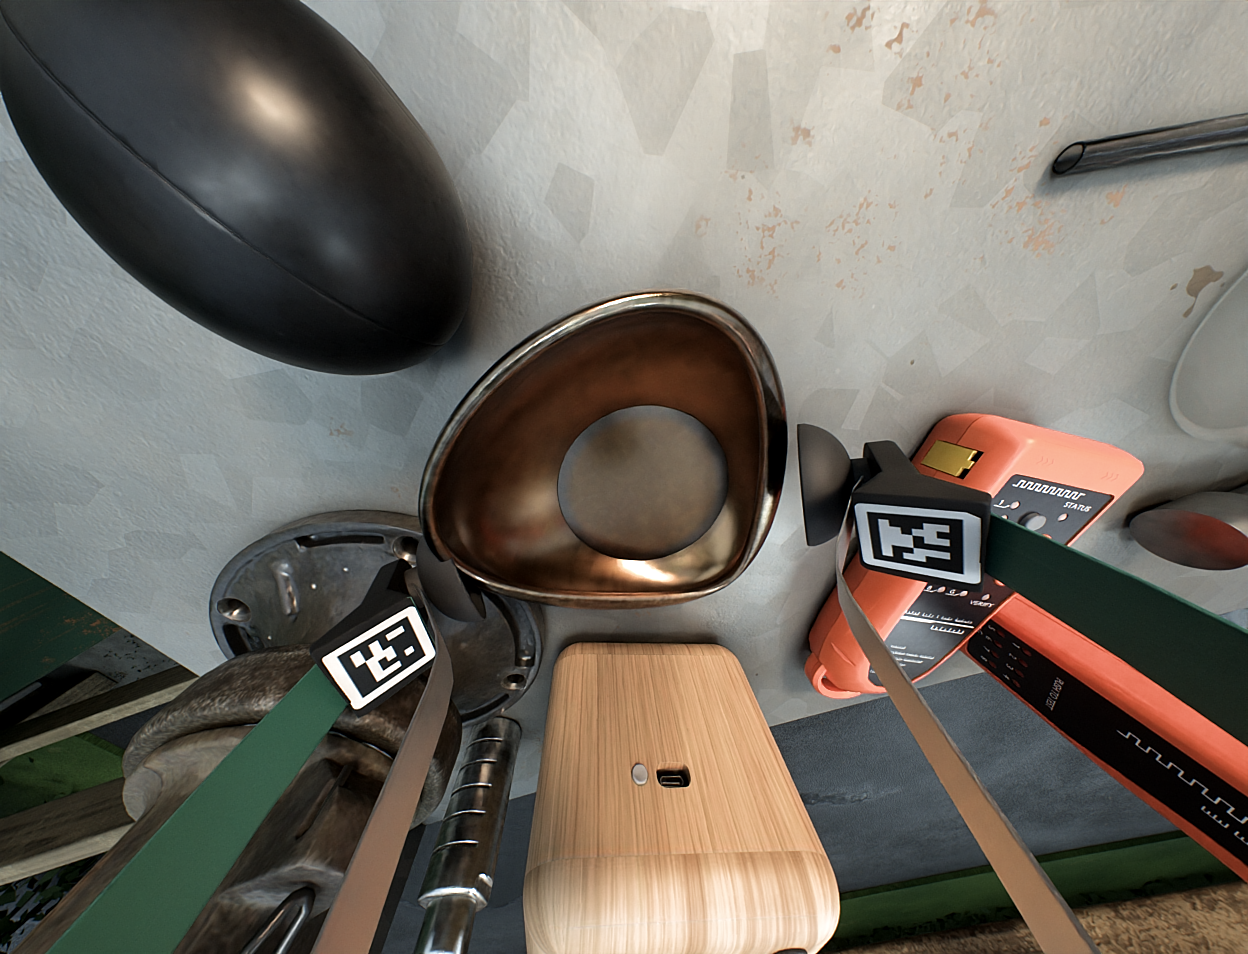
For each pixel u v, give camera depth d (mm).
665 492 139
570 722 137
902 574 74
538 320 114
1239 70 99
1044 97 98
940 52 93
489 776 179
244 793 55
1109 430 146
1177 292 123
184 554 144
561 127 94
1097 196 109
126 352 111
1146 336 129
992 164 104
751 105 94
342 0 83
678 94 92
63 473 127
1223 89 100
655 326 88
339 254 57
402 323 71
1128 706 123
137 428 121
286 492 135
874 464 85
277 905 80
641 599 137
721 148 98
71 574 145
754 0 86
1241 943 155
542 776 125
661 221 104
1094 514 126
